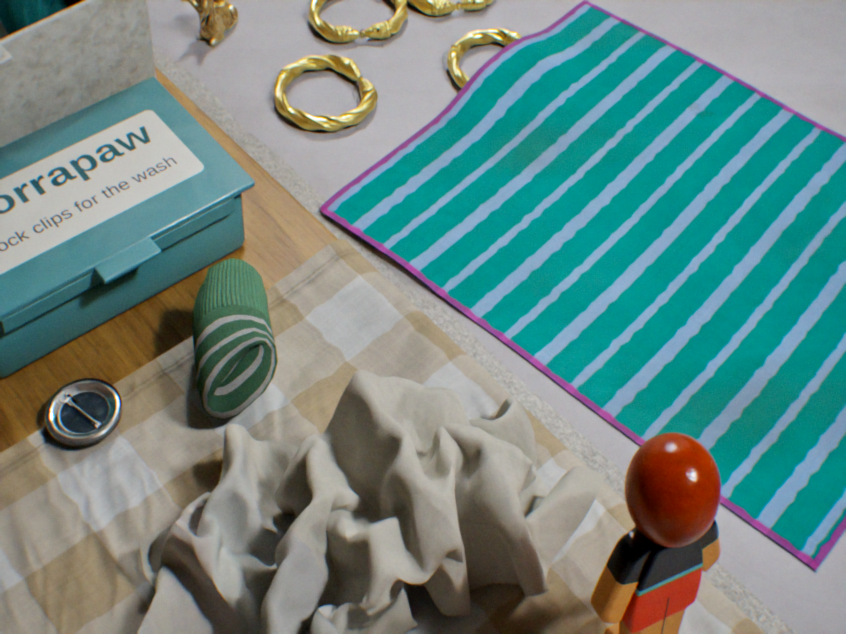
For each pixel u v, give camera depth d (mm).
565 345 799
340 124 934
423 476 447
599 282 837
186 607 465
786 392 776
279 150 925
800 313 820
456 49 989
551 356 793
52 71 618
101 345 566
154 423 536
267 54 1001
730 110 959
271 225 619
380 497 465
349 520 462
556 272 842
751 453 744
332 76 983
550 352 795
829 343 803
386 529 444
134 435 531
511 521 458
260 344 524
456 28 1027
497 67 966
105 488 513
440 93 970
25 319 538
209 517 473
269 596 442
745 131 943
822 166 917
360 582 452
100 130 609
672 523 394
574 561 492
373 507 471
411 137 933
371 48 1008
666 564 417
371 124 945
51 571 487
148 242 559
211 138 606
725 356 795
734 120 951
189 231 574
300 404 544
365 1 1051
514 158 918
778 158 923
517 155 920
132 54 646
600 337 804
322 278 590
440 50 1007
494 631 473
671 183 903
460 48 991
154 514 505
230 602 459
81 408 535
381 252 857
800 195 896
